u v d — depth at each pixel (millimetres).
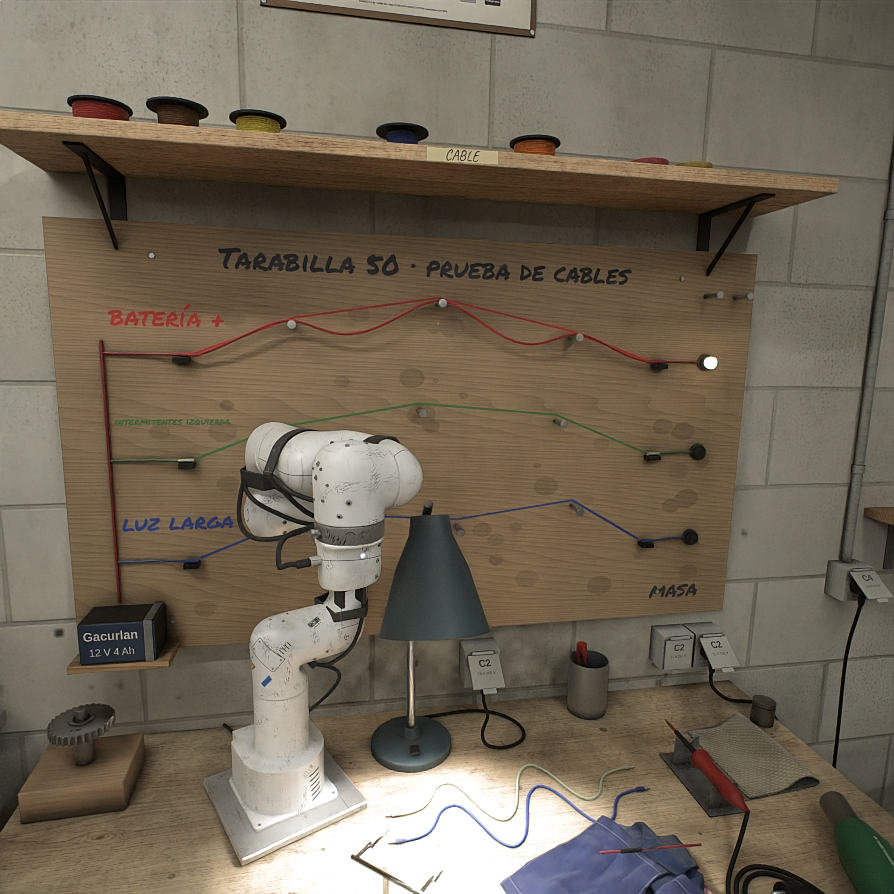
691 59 1083
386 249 1016
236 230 969
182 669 1093
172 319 973
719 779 939
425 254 1030
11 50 895
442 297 1047
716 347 1158
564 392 1116
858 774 1432
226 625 1070
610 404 1137
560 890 787
